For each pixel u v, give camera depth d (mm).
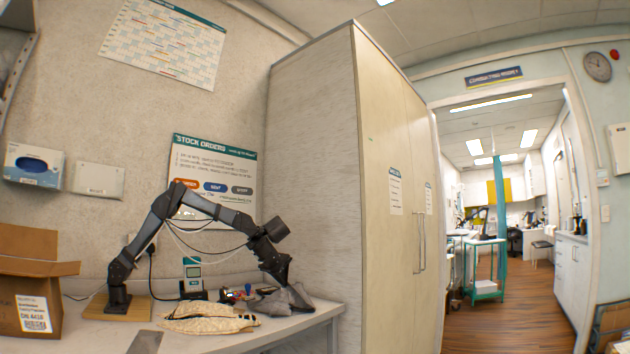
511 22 1287
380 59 1196
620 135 819
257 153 1236
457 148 4645
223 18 1123
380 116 1066
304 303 762
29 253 297
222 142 1093
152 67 818
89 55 582
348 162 932
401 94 1368
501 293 2436
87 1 516
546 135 3514
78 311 389
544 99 2295
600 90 961
